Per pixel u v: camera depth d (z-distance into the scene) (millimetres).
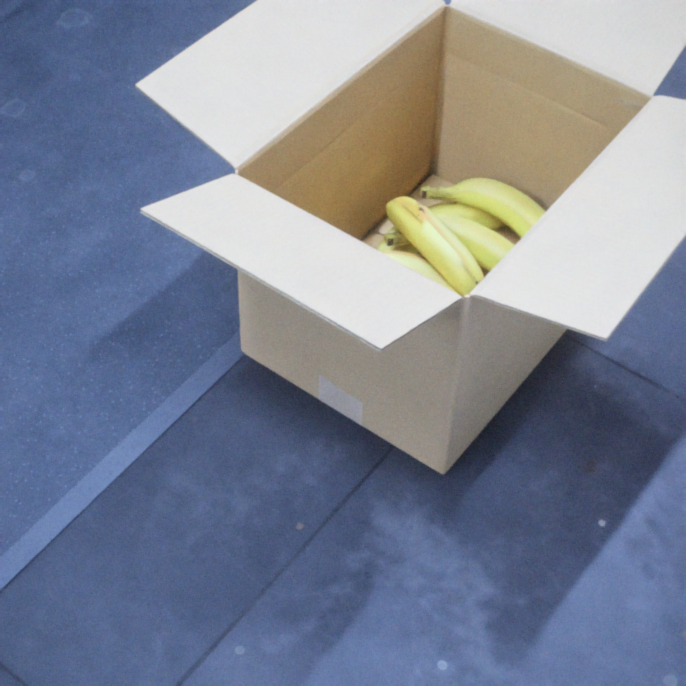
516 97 1217
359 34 1138
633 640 1002
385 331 866
